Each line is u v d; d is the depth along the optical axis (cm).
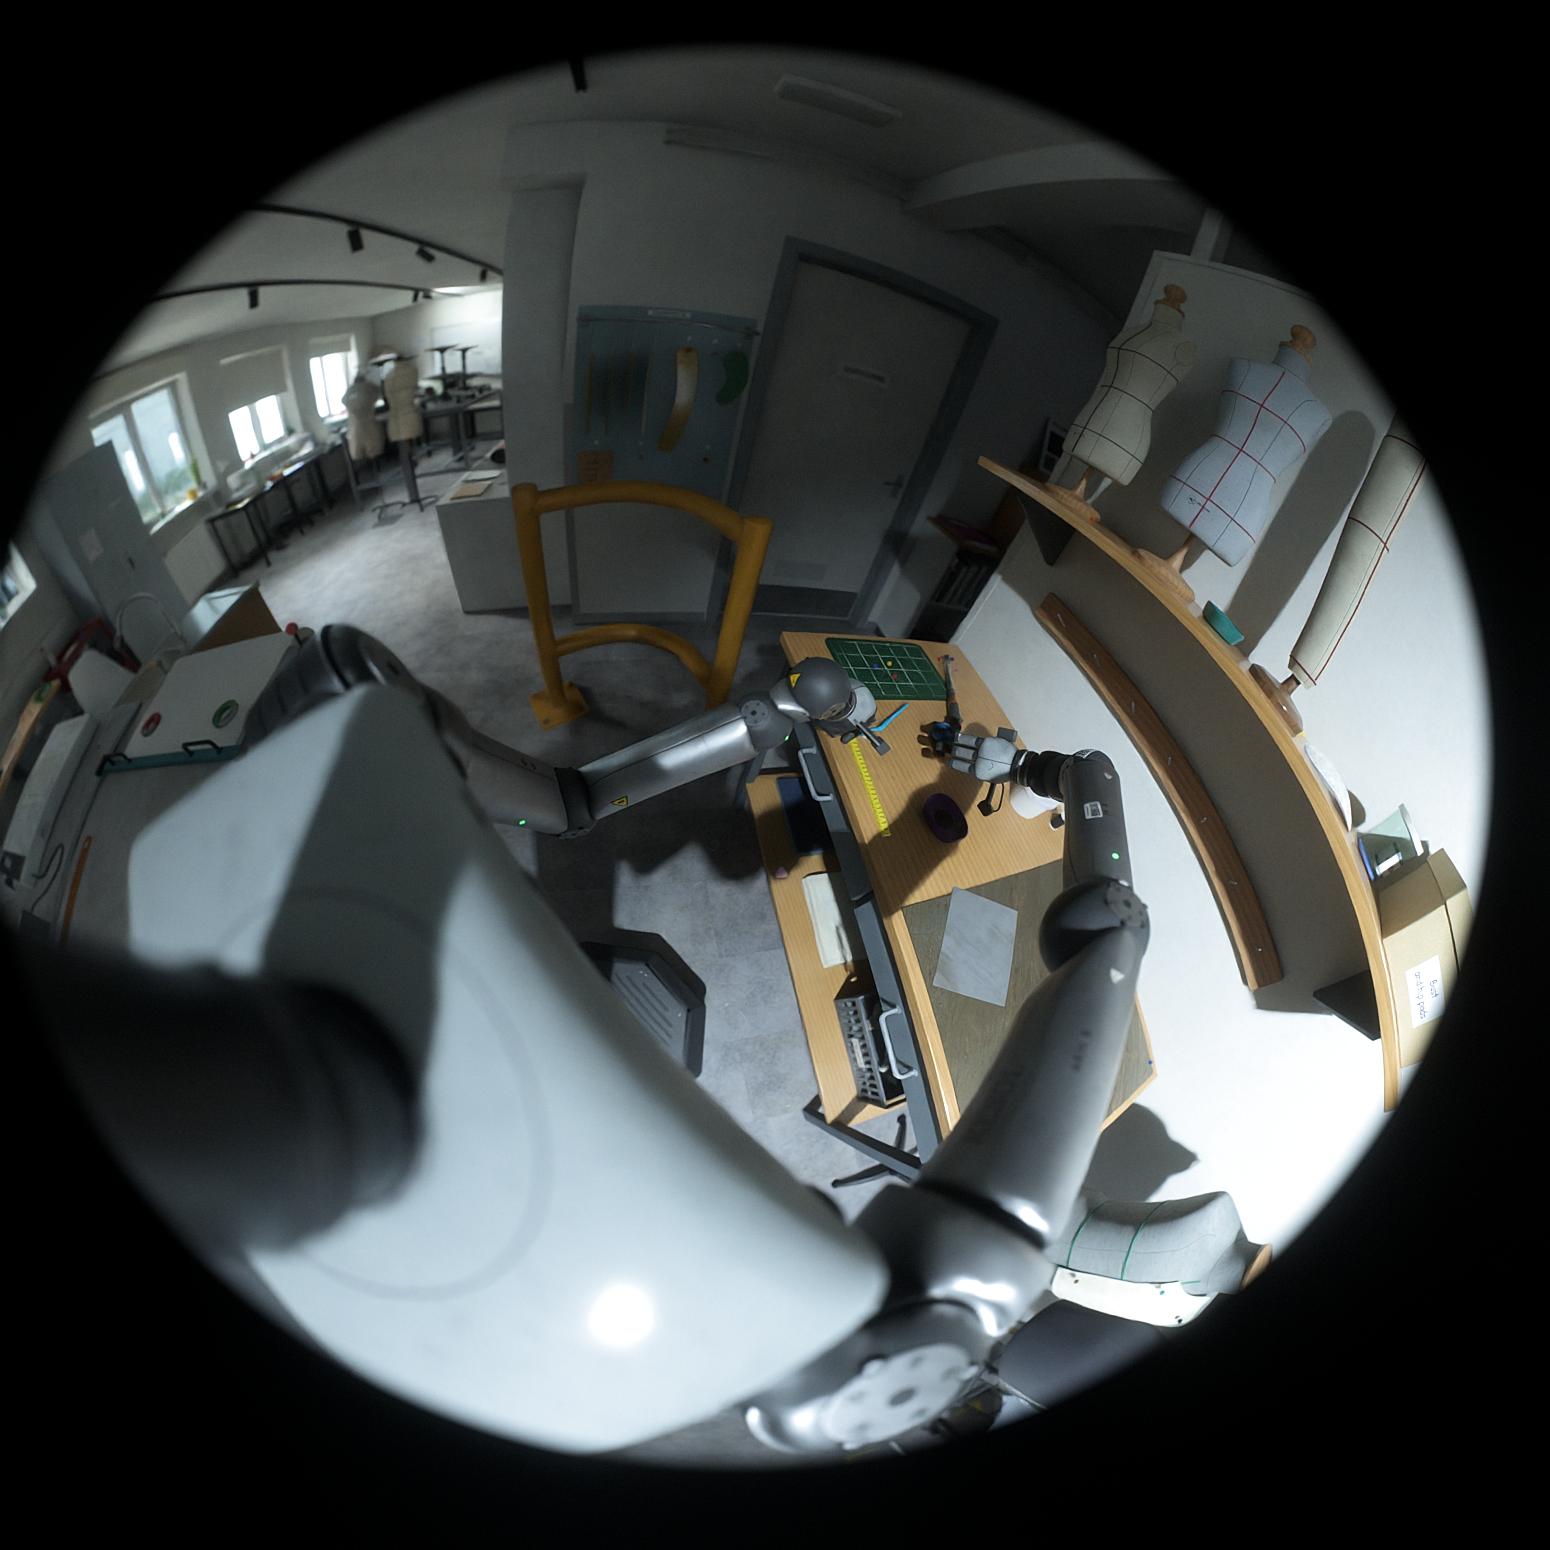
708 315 101.6
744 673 220.7
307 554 244.1
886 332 115.6
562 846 149.4
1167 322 19.9
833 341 120.3
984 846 72.9
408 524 282.9
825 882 129.2
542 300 91.8
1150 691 59.6
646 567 204.2
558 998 9.2
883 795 76.1
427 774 12.2
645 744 50.8
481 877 10.8
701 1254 5.1
